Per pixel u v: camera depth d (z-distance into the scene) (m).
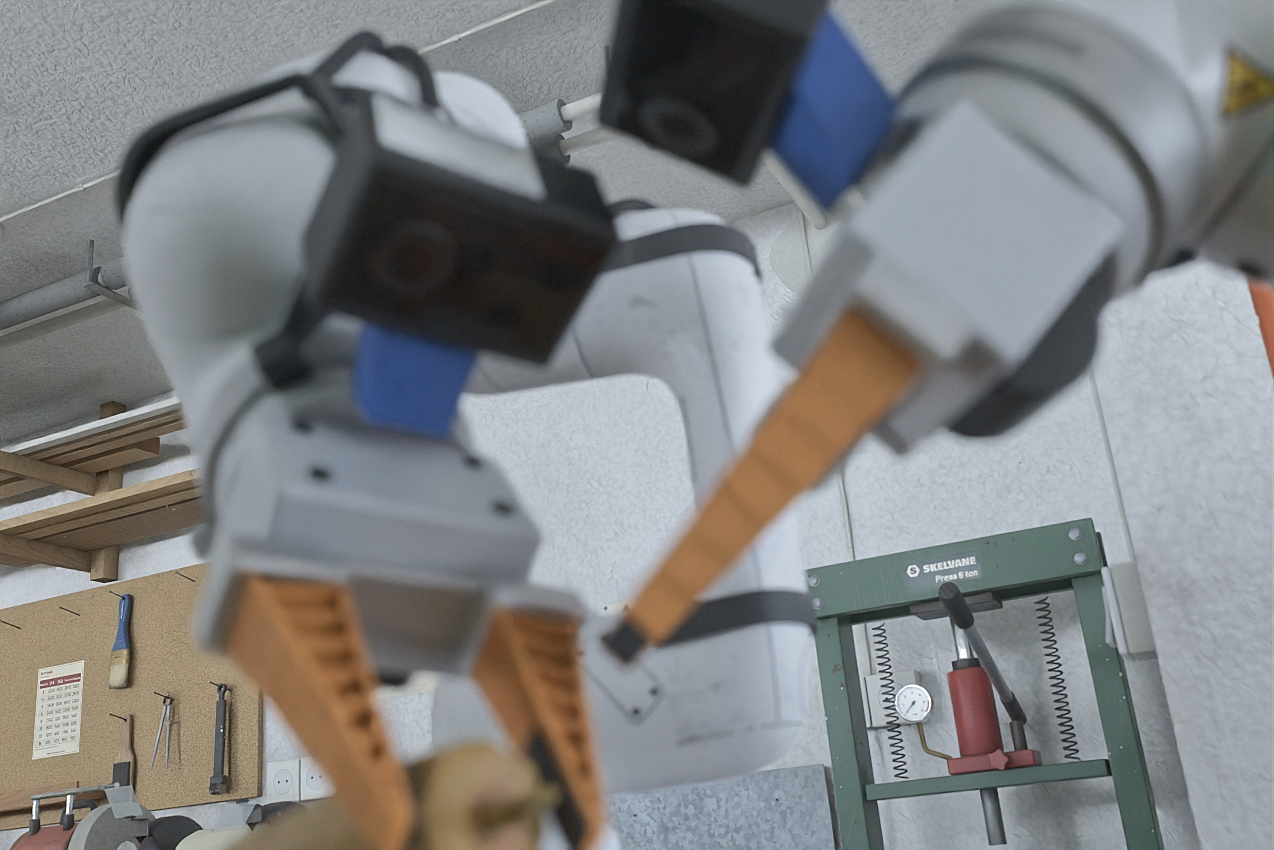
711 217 0.610
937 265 0.257
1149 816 1.613
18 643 3.033
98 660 2.902
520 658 0.279
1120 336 1.213
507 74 1.968
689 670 0.526
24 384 2.945
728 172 0.328
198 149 0.361
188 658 2.785
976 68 0.288
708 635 0.530
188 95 1.945
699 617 0.531
